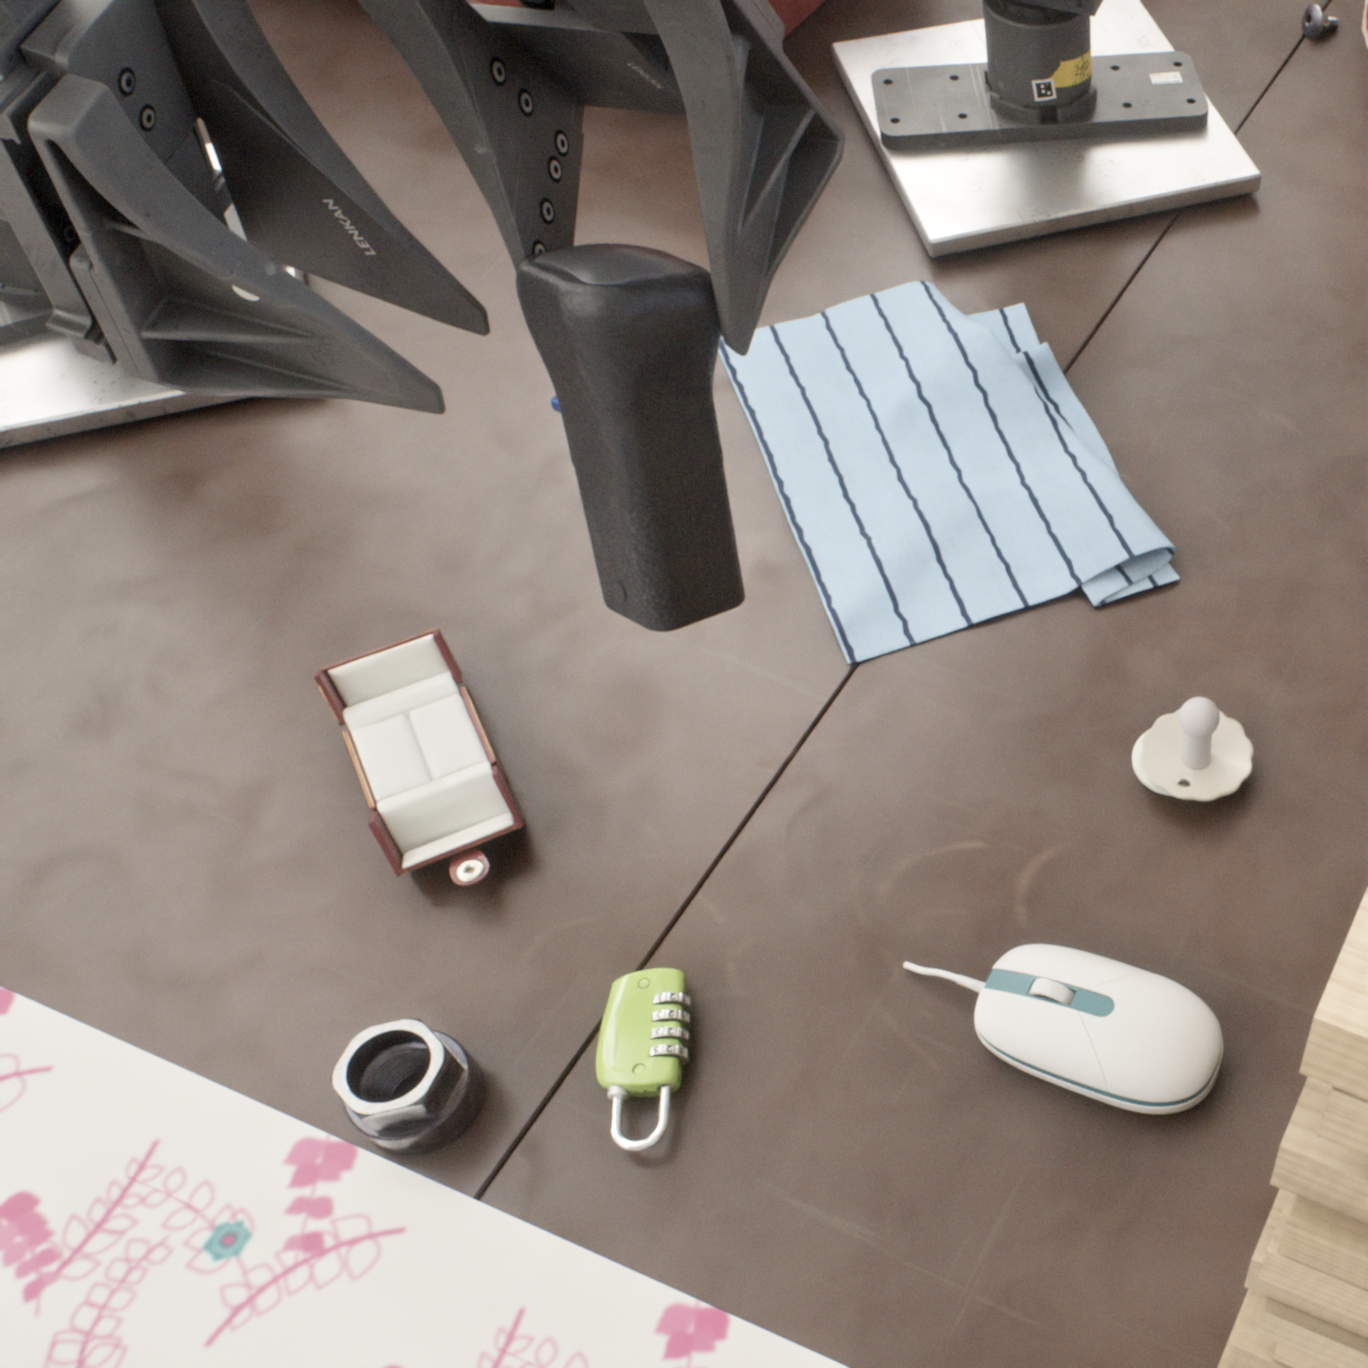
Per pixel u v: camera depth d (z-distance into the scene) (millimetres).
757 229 483
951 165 880
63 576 691
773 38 436
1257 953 632
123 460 732
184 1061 572
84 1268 528
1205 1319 549
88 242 411
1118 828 660
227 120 446
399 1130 547
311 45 923
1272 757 687
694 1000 601
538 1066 582
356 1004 590
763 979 609
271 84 442
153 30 419
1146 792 672
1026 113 885
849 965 615
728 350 801
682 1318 534
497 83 456
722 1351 529
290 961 597
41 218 413
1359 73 992
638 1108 576
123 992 585
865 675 695
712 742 669
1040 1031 575
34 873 610
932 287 828
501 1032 588
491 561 715
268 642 680
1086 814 663
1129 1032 572
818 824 650
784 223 492
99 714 653
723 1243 551
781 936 620
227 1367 514
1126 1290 552
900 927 626
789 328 814
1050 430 775
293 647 679
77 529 707
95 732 648
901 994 610
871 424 779
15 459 727
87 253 421
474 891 620
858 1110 582
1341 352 841
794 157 493
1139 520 741
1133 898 642
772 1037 595
